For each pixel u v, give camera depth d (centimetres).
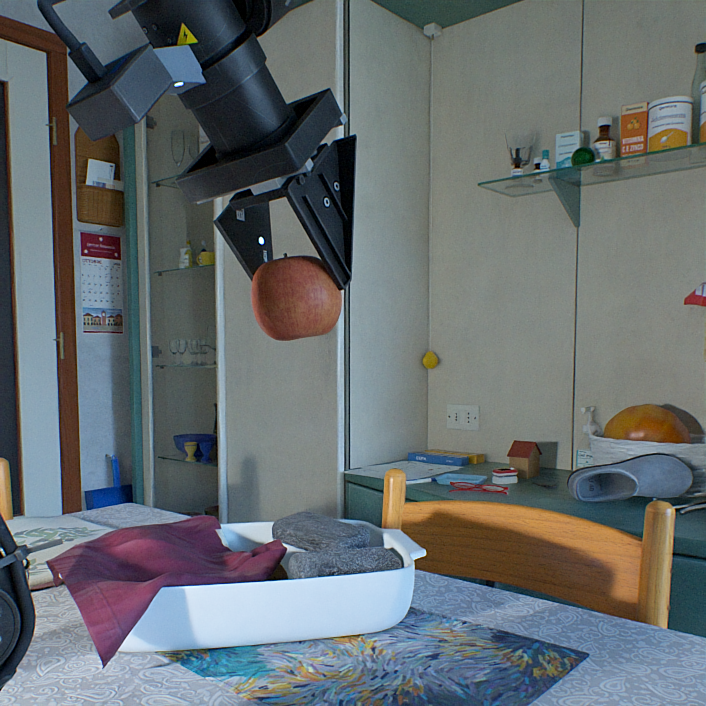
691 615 131.9
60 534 97.9
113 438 293.3
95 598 57.4
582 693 54.2
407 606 65.5
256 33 47.5
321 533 74.6
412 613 70.7
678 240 186.8
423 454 224.1
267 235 54.7
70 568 63.6
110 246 287.4
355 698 53.3
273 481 233.4
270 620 61.1
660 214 189.3
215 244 244.9
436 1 211.0
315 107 46.4
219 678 56.7
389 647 62.6
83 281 279.7
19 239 260.9
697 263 184.2
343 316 208.8
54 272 271.8
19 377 263.6
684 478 160.5
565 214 206.2
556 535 89.5
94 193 276.2
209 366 243.9
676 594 133.4
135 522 109.9
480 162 222.9
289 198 46.5
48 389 272.3
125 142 270.7
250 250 53.1
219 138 47.1
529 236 213.8
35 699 53.6
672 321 189.0
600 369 202.3
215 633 60.5
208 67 43.9
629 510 155.3
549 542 90.1
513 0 210.6
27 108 261.0
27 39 258.0
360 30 207.4
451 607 72.6
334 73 205.9
